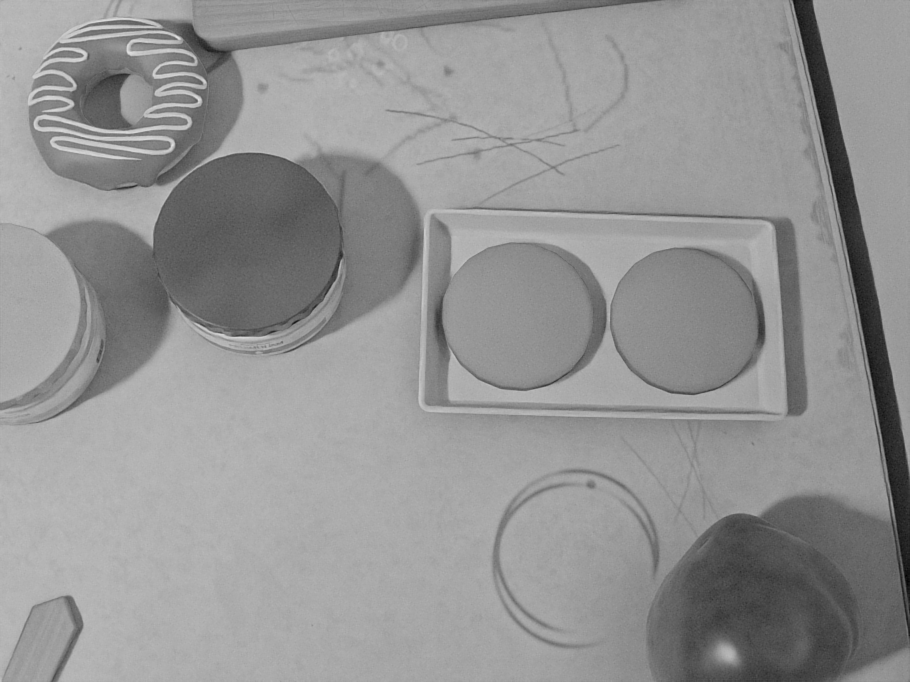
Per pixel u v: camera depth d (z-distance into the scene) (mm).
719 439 598
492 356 597
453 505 587
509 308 606
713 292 609
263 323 563
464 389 605
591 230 632
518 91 670
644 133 660
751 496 588
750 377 607
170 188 649
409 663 560
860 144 662
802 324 620
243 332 569
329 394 608
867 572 573
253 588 572
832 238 638
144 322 621
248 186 588
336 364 613
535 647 562
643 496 588
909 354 611
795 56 678
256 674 557
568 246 633
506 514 585
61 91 632
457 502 588
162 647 562
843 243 637
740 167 653
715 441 598
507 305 607
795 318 621
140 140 621
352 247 636
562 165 653
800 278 629
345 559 578
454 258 631
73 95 637
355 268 632
